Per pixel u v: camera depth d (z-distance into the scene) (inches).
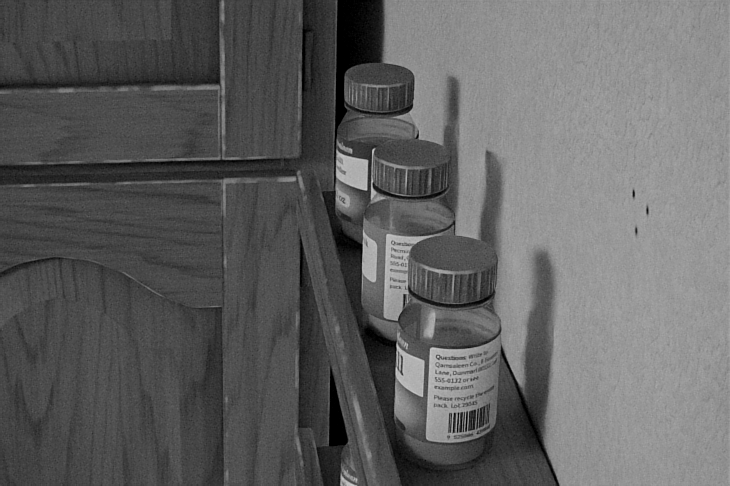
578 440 29.00
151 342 50.86
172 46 47.18
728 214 21.27
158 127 47.98
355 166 37.78
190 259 49.80
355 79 37.32
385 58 49.68
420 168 32.99
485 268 29.11
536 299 31.74
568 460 29.73
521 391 33.25
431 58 42.04
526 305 32.58
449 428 30.00
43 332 50.23
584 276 28.26
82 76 47.43
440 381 29.62
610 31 26.25
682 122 22.94
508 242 33.98
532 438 31.60
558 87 29.58
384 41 49.76
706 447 22.39
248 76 47.69
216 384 52.04
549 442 31.08
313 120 49.36
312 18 48.08
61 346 50.50
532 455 31.08
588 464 28.39
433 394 29.76
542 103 30.77
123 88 47.39
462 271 28.94
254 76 47.71
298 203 41.15
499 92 34.36
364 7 53.78
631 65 25.20
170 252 49.62
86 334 50.44
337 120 61.90
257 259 50.07
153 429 52.08
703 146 22.12
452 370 29.52
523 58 32.15
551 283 30.54
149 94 47.54
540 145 31.03
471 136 37.36
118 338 50.64
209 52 47.61
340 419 64.03
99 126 47.74
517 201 33.06
